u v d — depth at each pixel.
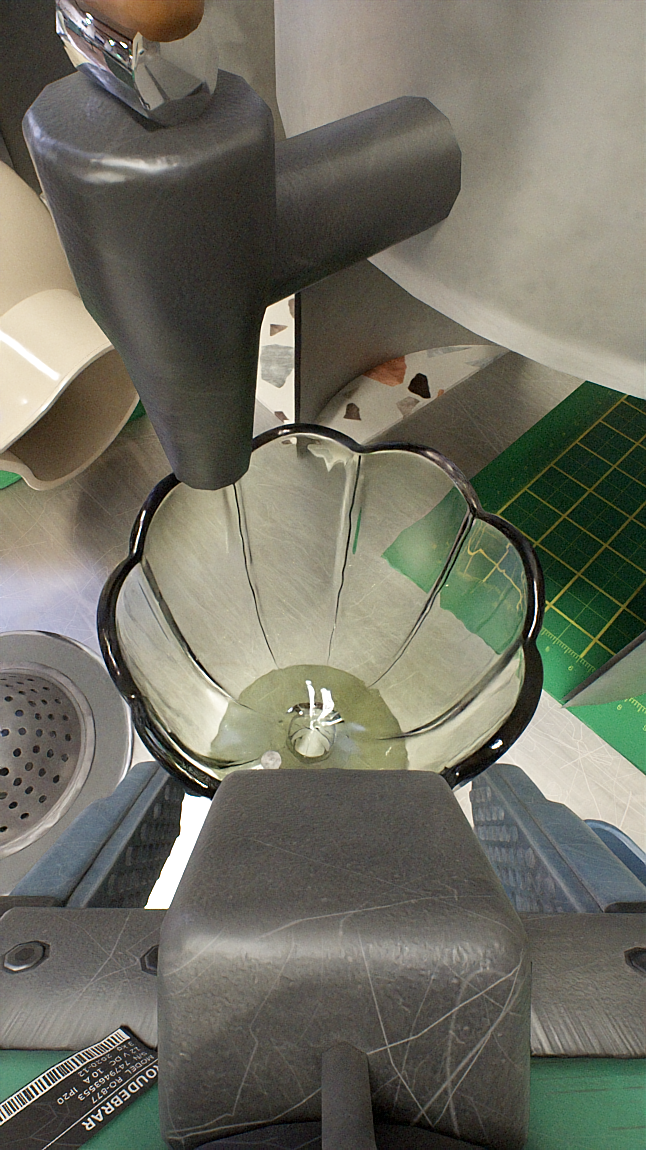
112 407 0.327
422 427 0.350
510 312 0.117
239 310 0.086
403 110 0.100
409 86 0.104
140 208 0.070
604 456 0.339
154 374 0.095
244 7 0.267
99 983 0.057
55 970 0.059
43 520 0.308
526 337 0.122
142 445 0.337
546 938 0.064
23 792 0.224
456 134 0.102
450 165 0.103
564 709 0.262
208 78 0.068
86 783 0.239
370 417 0.349
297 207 0.090
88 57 0.068
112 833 0.102
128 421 0.344
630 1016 0.053
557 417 0.354
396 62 0.104
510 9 0.086
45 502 0.314
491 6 0.087
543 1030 0.052
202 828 0.054
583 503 0.320
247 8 0.268
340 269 0.104
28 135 0.072
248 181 0.074
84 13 0.065
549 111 0.090
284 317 0.395
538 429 0.348
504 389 0.369
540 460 0.336
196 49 0.066
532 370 0.379
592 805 0.242
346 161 0.093
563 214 0.099
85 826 0.103
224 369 0.097
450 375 0.370
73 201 0.071
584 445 0.343
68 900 0.083
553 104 0.089
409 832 0.051
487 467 0.332
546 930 0.065
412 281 0.133
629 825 0.238
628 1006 0.054
